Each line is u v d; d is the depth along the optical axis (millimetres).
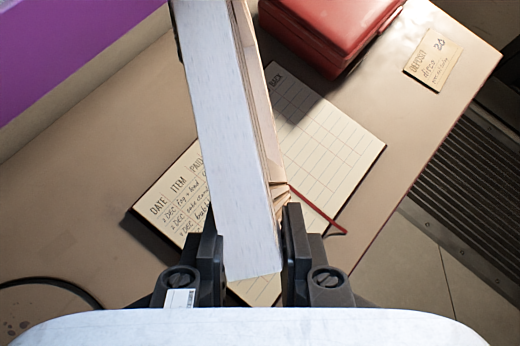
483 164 1686
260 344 79
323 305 110
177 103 610
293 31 621
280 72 642
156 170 568
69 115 578
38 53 60
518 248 1572
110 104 593
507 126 1774
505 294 1499
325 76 659
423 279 1477
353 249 570
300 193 574
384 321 86
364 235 580
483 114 1782
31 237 513
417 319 87
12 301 485
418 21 741
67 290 498
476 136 1731
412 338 82
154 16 594
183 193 549
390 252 1495
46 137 562
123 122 586
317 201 574
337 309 89
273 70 641
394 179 619
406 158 635
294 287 128
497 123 1776
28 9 53
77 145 564
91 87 586
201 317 85
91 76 569
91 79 573
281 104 621
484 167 1680
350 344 79
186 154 570
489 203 1623
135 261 521
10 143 525
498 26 1469
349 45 596
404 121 659
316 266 135
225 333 81
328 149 606
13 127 509
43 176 542
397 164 629
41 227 519
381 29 638
